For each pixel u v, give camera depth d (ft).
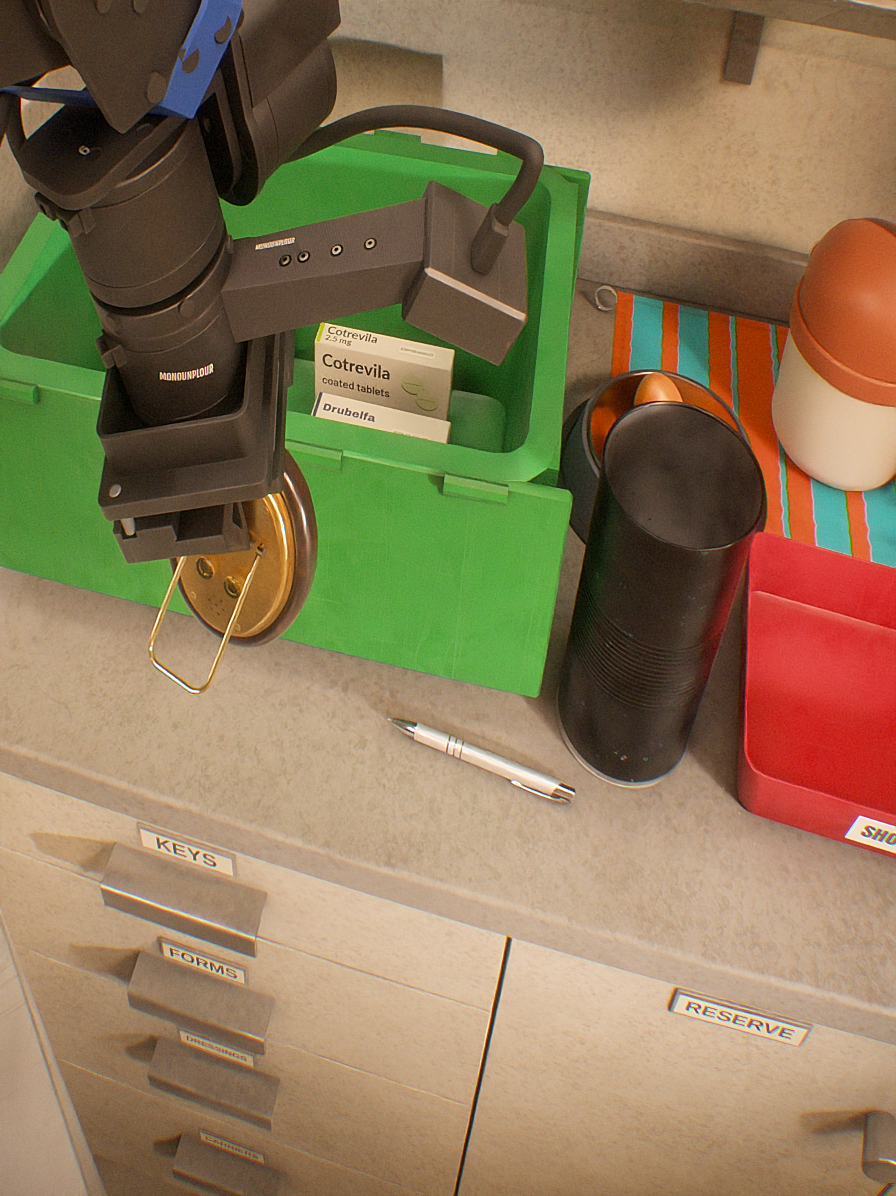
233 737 2.460
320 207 2.986
